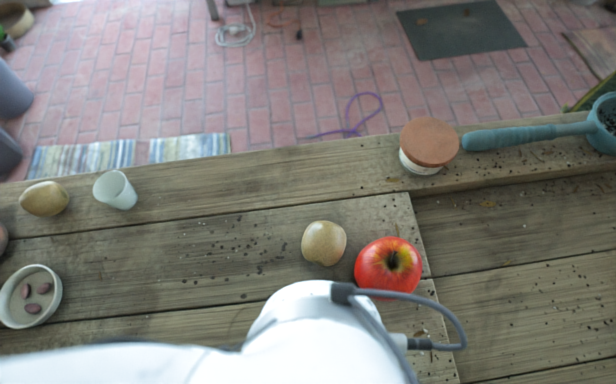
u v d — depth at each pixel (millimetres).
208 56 1800
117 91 1717
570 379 340
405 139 399
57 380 57
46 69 1827
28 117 1670
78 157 1528
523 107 1557
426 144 395
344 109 1591
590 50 1701
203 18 1953
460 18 1849
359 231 397
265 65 1750
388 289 313
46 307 366
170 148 1525
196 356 110
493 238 415
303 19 1904
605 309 370
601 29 1771
